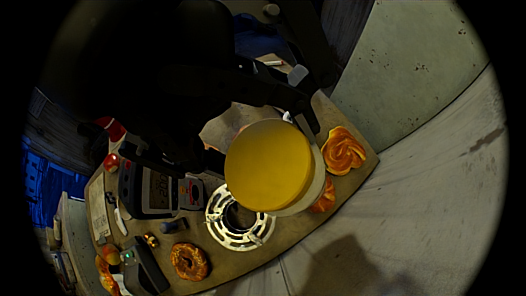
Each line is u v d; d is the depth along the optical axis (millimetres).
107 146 1204
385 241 104
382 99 333
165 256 263
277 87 56
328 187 312
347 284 88
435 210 63
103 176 329
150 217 130
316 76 54
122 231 256
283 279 173
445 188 63
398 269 56
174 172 94
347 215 252
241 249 239
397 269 57
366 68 320
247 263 274
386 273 64
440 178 81
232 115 417
